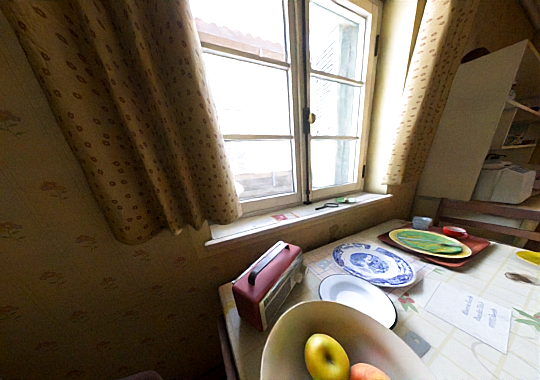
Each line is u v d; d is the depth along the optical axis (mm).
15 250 326
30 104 287
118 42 274
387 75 792
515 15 1088
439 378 267
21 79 275
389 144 860
